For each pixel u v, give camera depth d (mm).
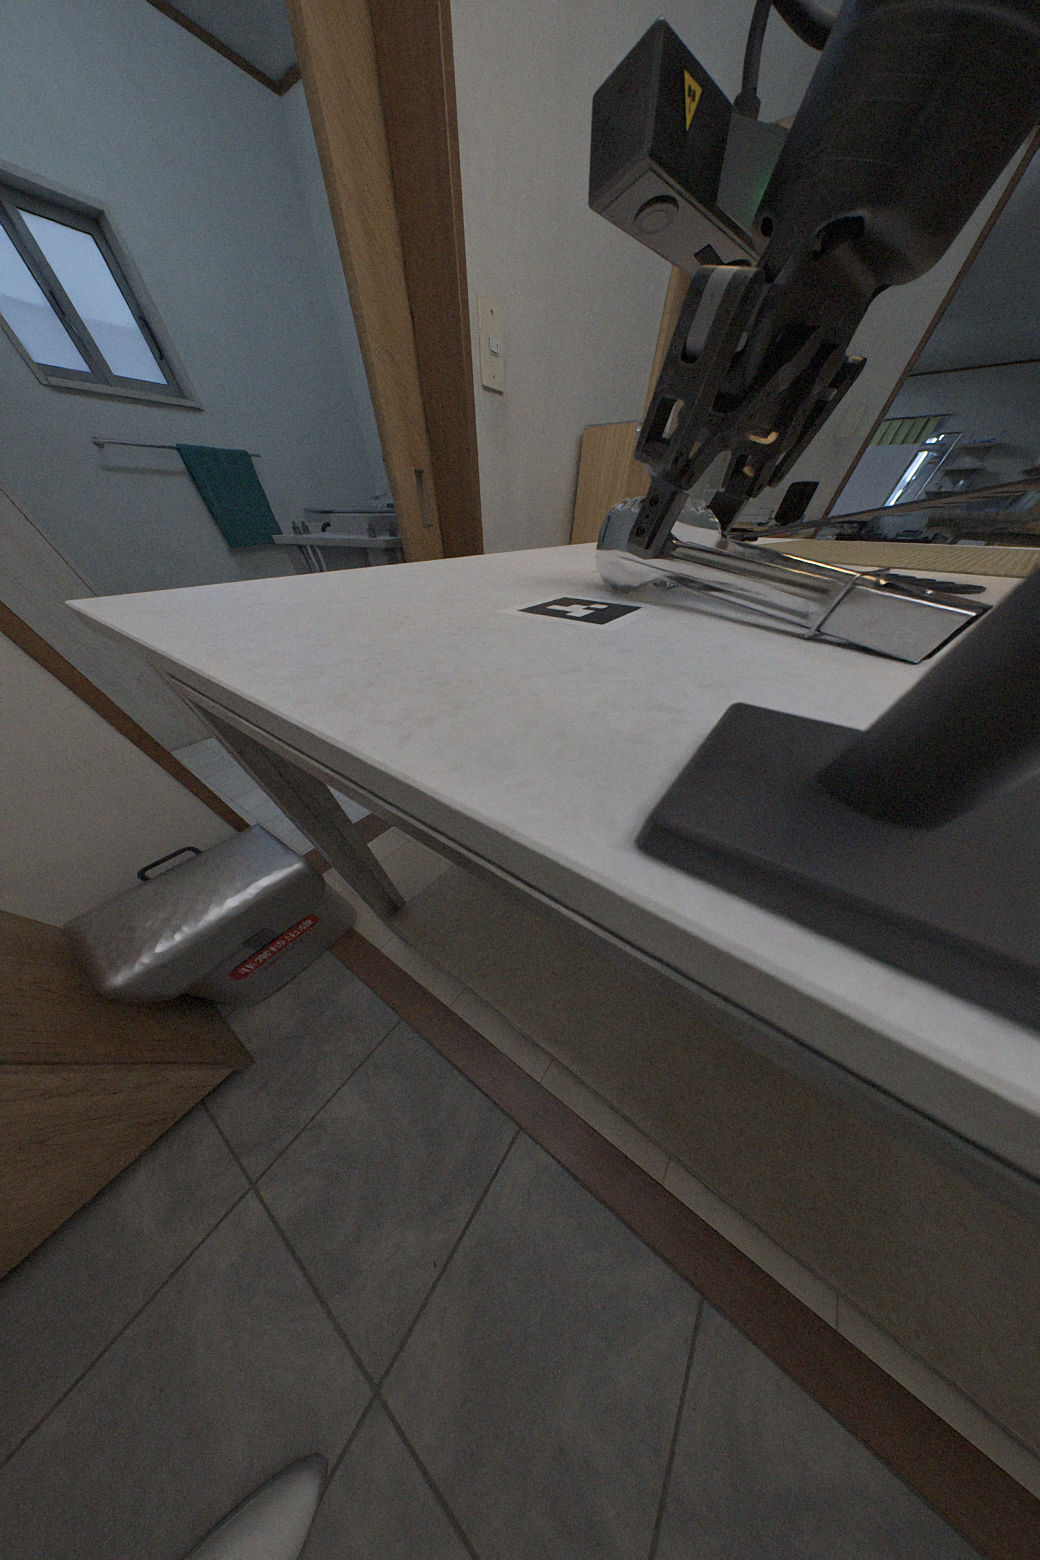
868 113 104
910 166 107
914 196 111
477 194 535
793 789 60
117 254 1296
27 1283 462
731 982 55
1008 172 1150
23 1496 362
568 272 706
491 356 661
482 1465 375
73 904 569
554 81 541
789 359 145
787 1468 375
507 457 804
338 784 159
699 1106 448
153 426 1513
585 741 92
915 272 131
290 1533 332
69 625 1099
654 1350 427
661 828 55
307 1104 602
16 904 515
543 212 618
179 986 528
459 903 677
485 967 583
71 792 503
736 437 165
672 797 58
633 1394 406
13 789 458
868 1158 413
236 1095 611
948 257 1283
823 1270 352
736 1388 409
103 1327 437
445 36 431
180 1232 495
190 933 515
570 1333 436
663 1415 397
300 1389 407
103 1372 415
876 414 1576
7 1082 325
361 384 1921
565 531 1103
